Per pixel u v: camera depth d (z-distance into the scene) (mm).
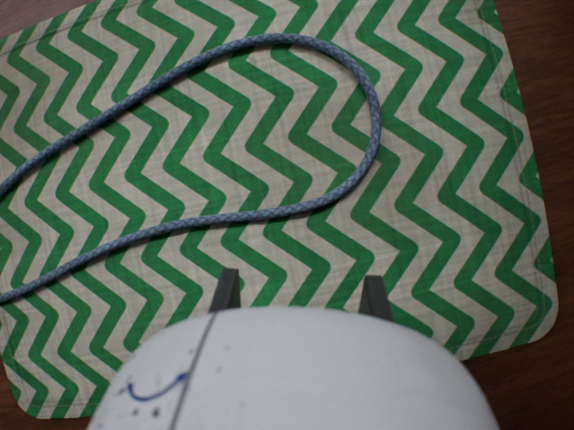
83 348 169
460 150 154
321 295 160
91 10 166
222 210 162
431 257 156
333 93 158
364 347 51
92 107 166
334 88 158
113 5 165
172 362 51
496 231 153
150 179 165
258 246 161
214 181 162
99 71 166
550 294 152
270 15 159
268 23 159
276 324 54
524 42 154
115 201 166
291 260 160
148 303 166
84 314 168
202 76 162
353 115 157
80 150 167
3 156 171
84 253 164
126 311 167
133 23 164
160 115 164
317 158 159
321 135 158
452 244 155
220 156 162
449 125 154
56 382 171
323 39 158
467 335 155
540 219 152
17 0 173
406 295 157
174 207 164
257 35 155
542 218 152
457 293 155
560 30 152
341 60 154
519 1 153
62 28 167
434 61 154
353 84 157
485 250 154
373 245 158
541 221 152
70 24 167
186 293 164
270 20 159
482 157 153
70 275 169
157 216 165
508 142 152
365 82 152
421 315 156
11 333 172
